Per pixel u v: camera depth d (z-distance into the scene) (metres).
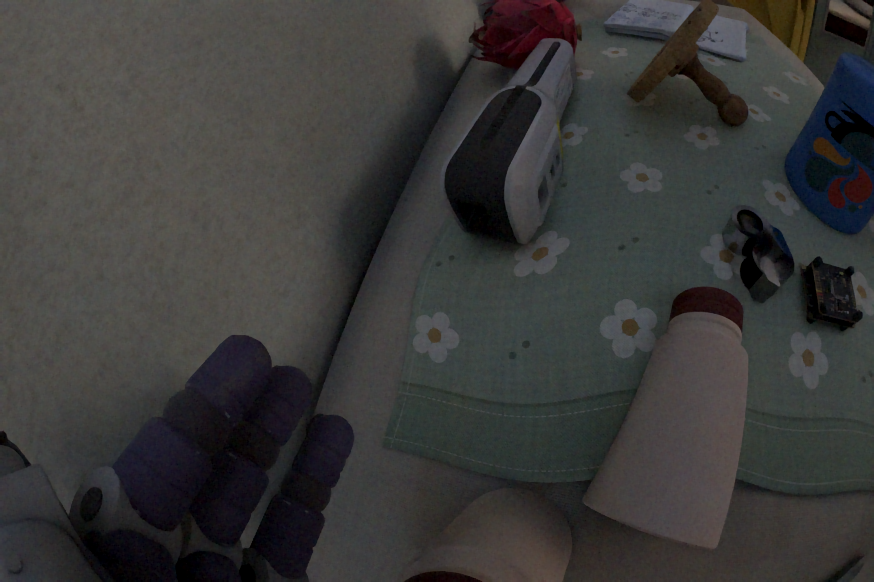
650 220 0.178
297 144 0.185
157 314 0.119
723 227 0.156
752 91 0.186
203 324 0.144
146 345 0.113
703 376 0.092
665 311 0.152
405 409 0.183
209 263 0.144
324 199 0.216
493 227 0.187
